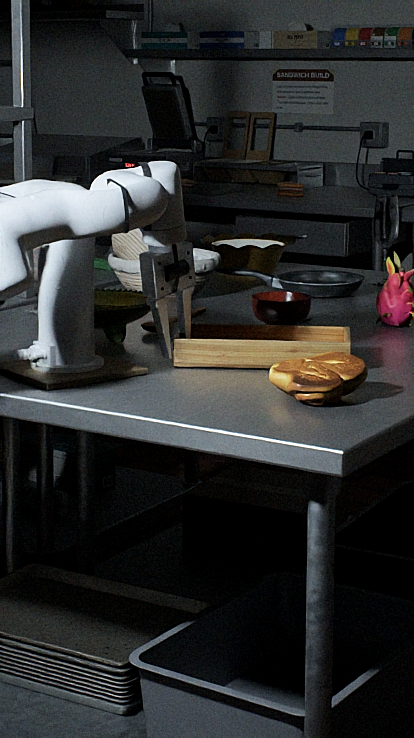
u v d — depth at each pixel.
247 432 1.998
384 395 2.222
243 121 6.195
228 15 6.166
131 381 2.312
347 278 3.245
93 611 2.777
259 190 5.715
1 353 2.528
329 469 1.921
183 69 6.328
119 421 2.106
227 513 3.306
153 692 2.369
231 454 2.005
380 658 2.671
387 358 2.498
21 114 3.031
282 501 3.301
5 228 2.087
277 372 2.198
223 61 6.210
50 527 3.306
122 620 2.733
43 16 6.334
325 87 5.951
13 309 2.973
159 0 6.349
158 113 6.143
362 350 2.566
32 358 2.313
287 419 2.071
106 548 4.096
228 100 6.222
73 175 6.160
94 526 3.167
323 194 5.555
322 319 2.872
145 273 2.346
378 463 4.969
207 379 2.328
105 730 2.462
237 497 3.330
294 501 3.302
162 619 2.739
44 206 2.138
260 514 3.264
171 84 6.067
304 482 2.004
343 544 3.050
